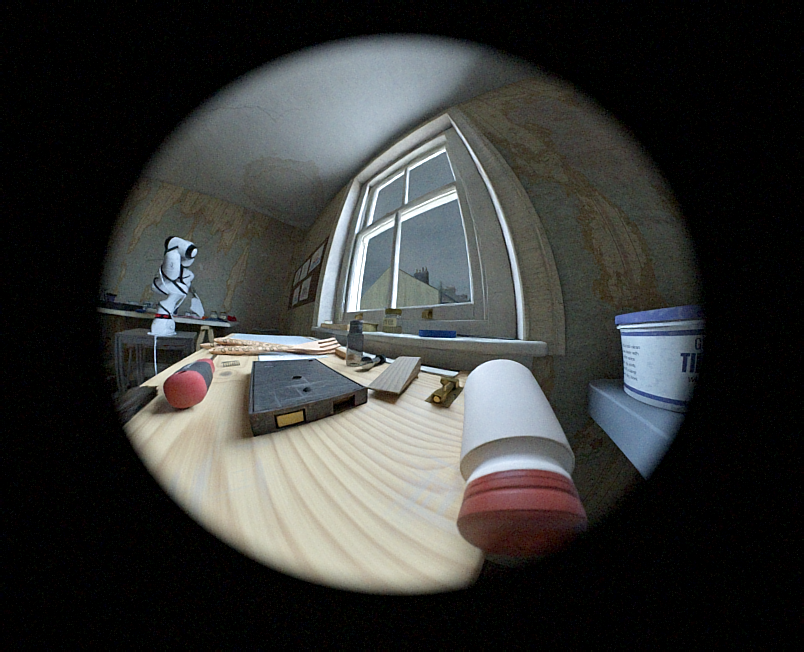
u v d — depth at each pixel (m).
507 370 0.080
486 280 0.375
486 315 0.368
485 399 0.062
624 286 0.107
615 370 0.106
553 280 0.186
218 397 0.069
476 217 0.404
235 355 0.189
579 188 0.139
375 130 0.613
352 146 0.743
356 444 0.069
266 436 0.054
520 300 0.242
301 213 1.531
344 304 0.891
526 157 0.206
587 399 0.103
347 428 0.084
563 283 0.186
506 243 0.323
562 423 0.144
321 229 1.258
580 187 0.137
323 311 0.850
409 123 0.556
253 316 1.414
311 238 1.500
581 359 0.152
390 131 0.627
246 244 1.276
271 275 1.598
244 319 1.320
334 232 0.916
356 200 1.035
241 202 1.039
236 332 1.230
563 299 0.186
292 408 0.075
